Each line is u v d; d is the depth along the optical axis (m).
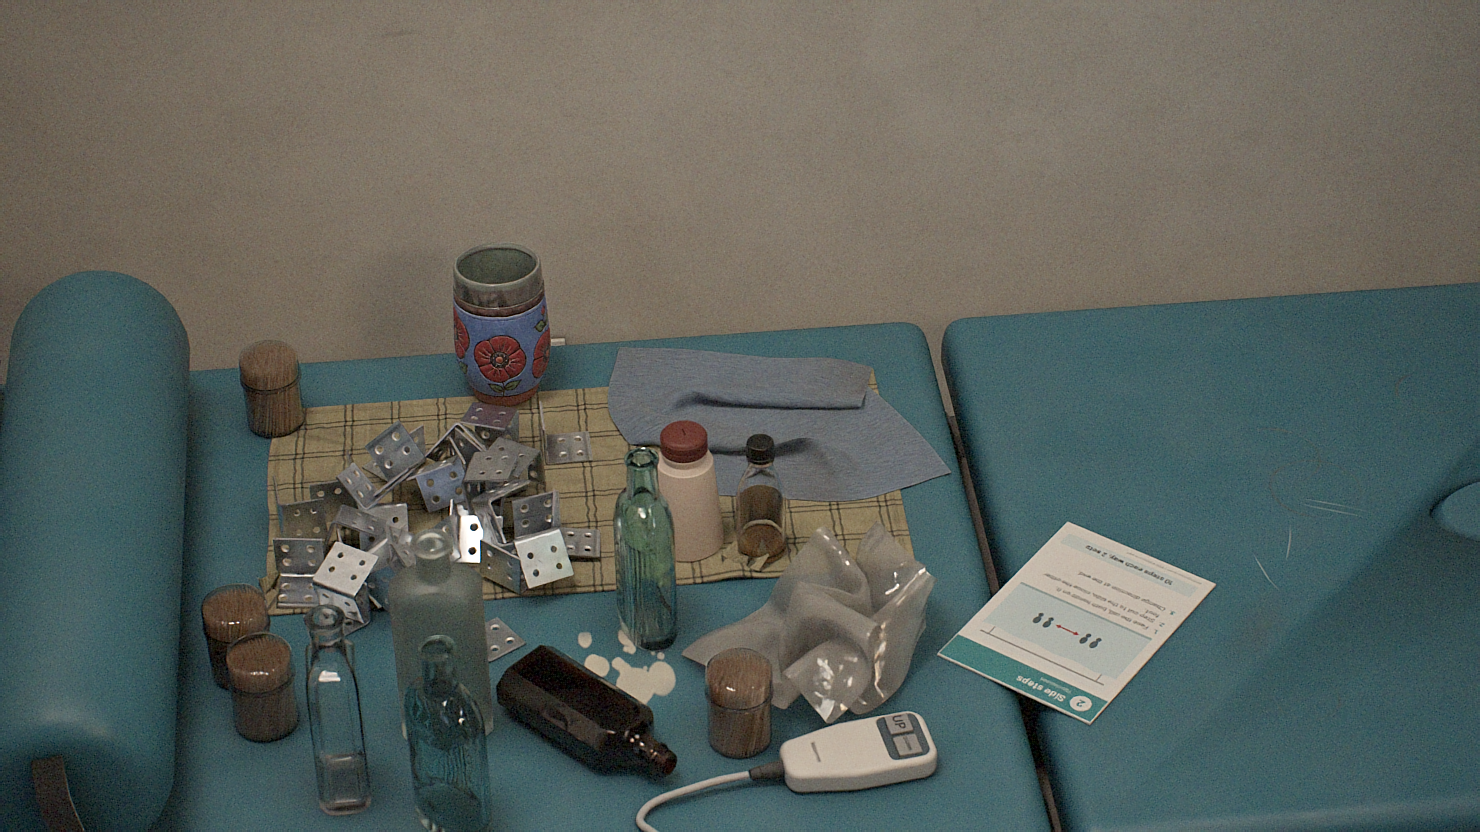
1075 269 3.002
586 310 2.966
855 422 2.665
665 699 2.390
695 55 2.811
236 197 2.847
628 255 2.934
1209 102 2.904
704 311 2.983
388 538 2.467
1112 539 2.542
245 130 2.805
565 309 2.963
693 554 2.514
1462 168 2.982
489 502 2.481
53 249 2.858
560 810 2.295
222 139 2.808
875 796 2.305
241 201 2.850
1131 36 2.851
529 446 2.642
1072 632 2.447
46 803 2.165
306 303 2.926
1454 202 3.005
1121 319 2.789
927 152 2.902
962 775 2.322
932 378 2.728
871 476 2.605
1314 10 2.856
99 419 2.433
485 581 2.501
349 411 2.683
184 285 2.898
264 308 2.924
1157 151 2.930
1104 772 2.324
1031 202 2.949
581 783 2.317
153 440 2.451
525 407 2.686
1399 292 2.821
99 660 2.214
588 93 2.822
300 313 2.932
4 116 2.769
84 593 2.265
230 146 2.813
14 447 2.435
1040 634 2.445
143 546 2.341
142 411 2.466
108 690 2.193
